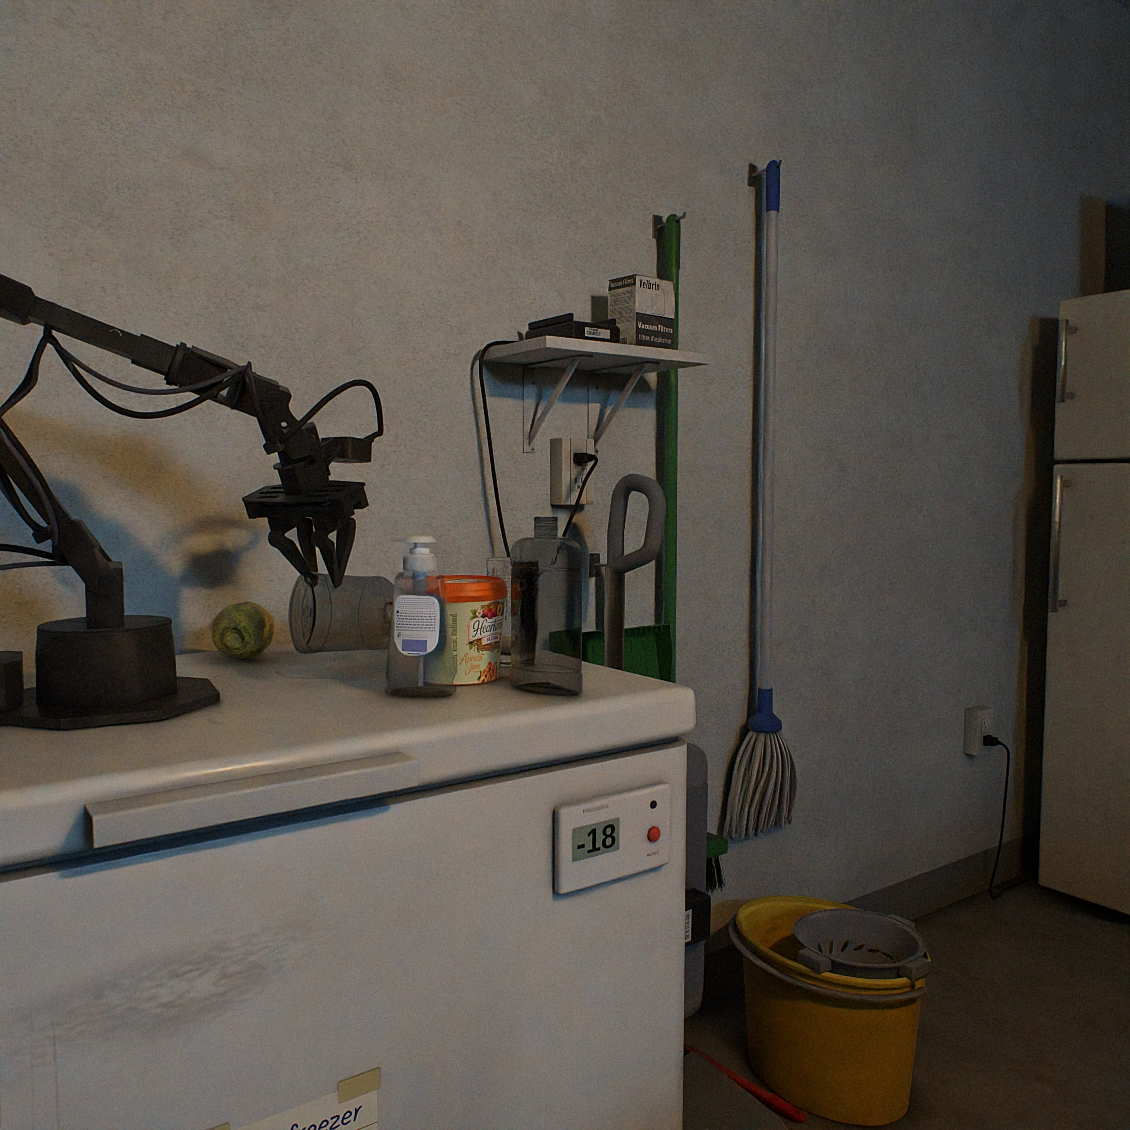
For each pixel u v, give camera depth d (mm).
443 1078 944
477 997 961
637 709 1054
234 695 1050
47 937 735
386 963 901
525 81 1675
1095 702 2444
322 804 817
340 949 874
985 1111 1708
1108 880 2435
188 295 1378
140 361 974
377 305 1543
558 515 1767
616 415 1831
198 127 1373
